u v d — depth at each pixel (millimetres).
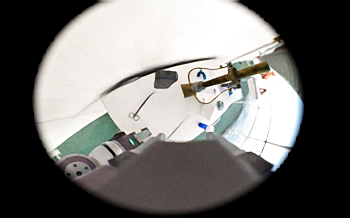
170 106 285
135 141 125
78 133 476
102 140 624
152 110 265
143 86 258
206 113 274
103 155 52
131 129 240
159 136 91
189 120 309
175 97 292
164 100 279
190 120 310
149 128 260
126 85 240
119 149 87
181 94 300
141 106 250
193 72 324
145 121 257
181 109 299
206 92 342
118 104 230
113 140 105
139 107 252
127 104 240
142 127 252
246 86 1931
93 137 578
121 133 139
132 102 245
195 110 319
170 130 283
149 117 261
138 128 248
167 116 281
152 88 267
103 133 645
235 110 1446
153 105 267
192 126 314
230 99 421
